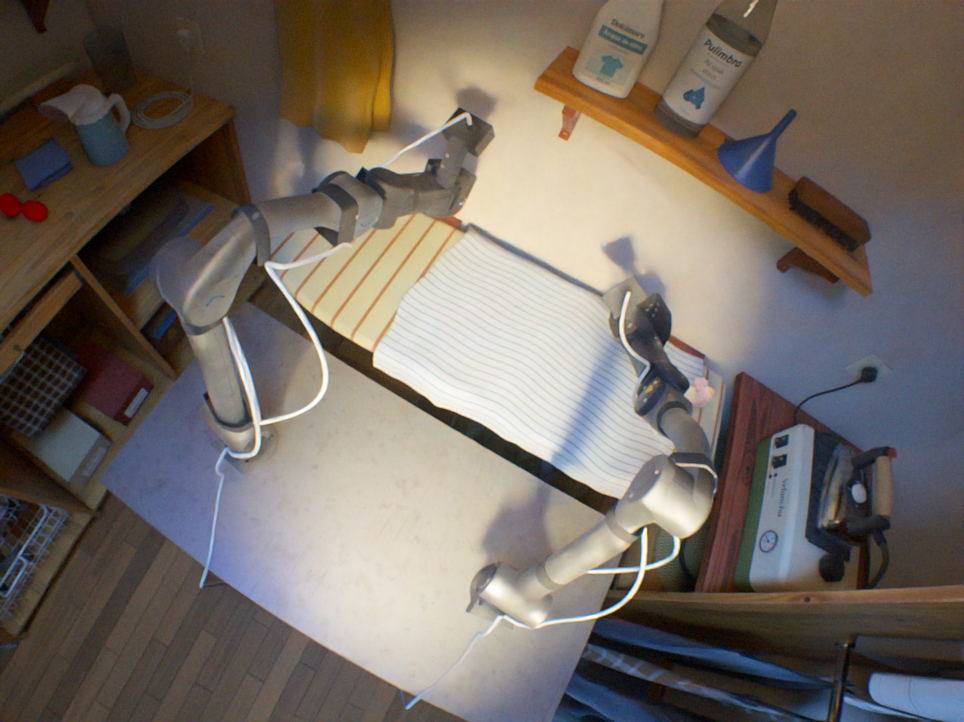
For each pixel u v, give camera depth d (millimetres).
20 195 776
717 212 769
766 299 871
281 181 1229
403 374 869
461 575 765
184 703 1119
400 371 864
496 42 677
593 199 876
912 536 865
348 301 879
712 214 778
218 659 1207
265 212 412
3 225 738
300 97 800
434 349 878
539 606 641
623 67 542
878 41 427
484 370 886
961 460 821
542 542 823
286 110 846
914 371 803
